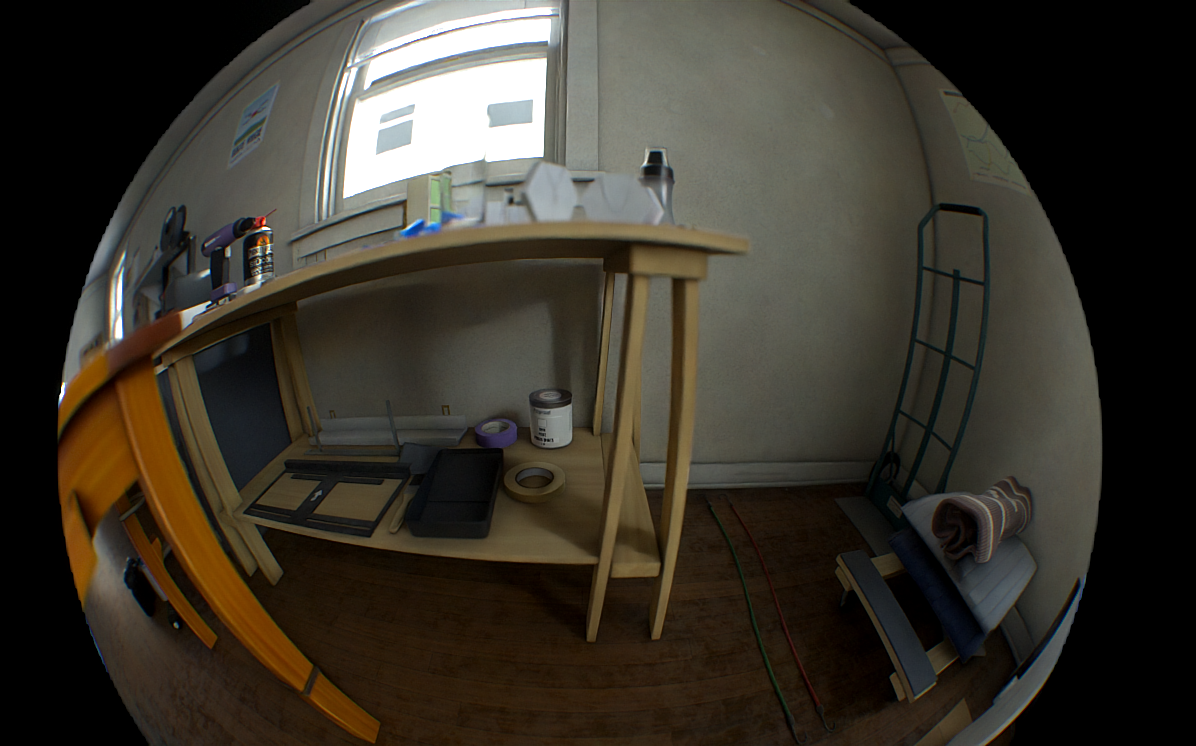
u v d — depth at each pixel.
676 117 0.649
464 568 0.884
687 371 0.418
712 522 1.055
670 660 0.647
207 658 0.387
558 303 0.951
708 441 1.156
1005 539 0.330
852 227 0.752
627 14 0.404
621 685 0.599
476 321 0.973
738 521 1.053
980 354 0.463
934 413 0.737
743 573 0.857
